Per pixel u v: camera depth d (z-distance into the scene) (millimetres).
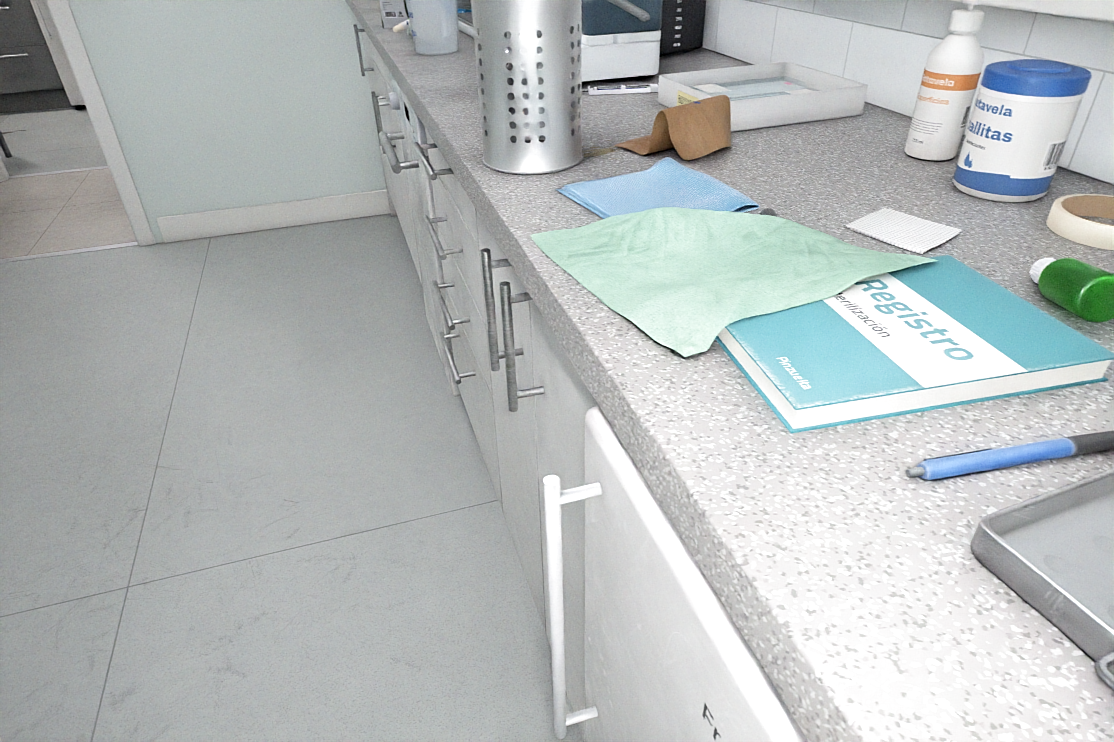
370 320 2402
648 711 525
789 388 414
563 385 750
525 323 874
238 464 1795
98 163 3995
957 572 322
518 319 910
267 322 2409
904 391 409
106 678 1302
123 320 2446
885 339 456
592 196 725
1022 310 483
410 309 2461
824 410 406
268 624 1391
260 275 2720
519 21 719
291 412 1975
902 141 876
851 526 347
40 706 1259
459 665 1306
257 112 2864
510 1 710
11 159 4103
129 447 1863
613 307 535
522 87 754
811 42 1130
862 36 1023
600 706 684
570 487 807
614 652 591
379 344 2269
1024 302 492
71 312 2505
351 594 1447
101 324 2426
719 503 362
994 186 692
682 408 430
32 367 2206
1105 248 602
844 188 743
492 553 1528
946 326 468
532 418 944
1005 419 413
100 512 1664
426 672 1295
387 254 2854
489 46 745
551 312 579
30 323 2445
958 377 419
